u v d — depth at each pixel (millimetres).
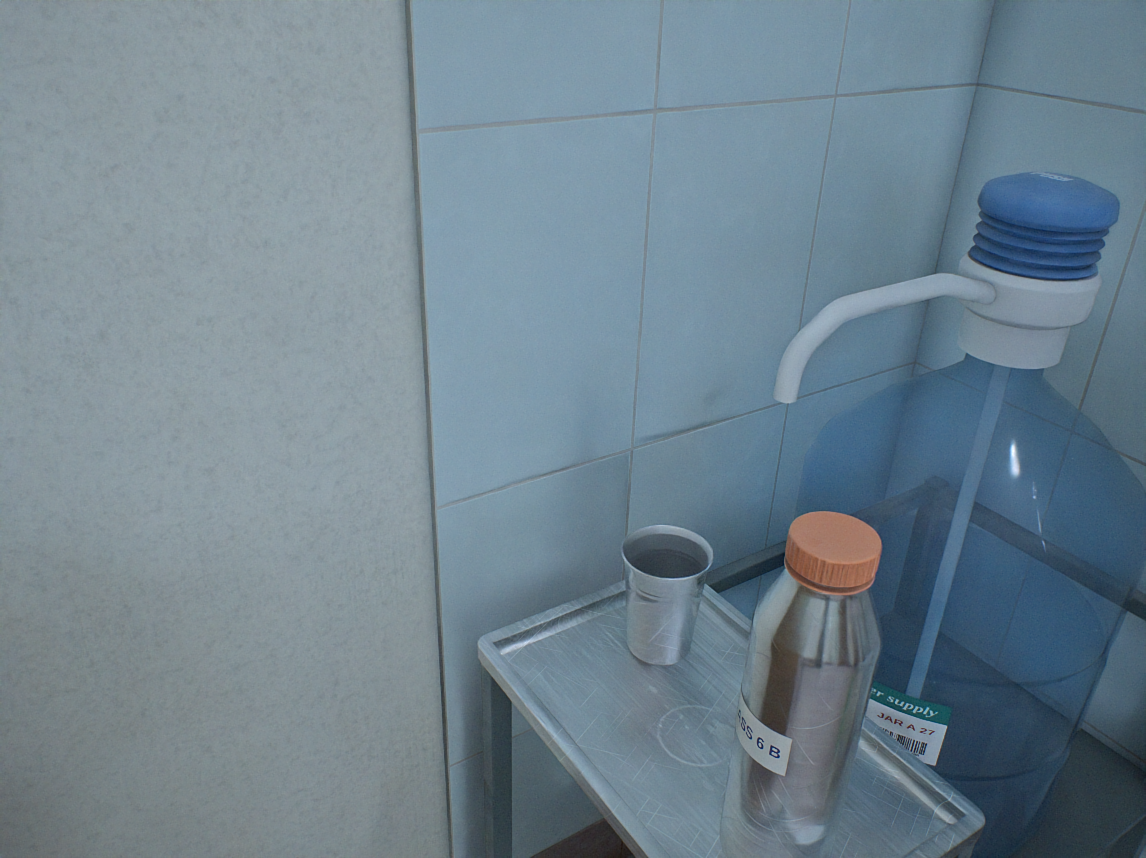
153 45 522
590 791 636
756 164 799
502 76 637
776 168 814
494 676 737
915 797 647
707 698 725
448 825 953
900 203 927
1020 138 892
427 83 610
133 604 658
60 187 526
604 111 693
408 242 658
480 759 928
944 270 998
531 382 763
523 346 743
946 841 602
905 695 716
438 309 685
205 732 739
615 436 843
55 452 585
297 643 752
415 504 759
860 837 617
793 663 495
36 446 577
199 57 537
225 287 601
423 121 619
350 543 740
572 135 687
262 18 547
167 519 645
